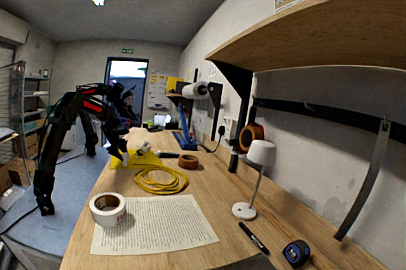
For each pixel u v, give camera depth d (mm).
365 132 235
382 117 181
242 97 706
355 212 194
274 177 573
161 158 860
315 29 190
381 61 134
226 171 798
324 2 108
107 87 682
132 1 1318
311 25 184
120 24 1964
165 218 407
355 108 262
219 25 1143
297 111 430
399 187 118
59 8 920
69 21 1384
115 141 651
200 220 423
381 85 170
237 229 398
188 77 2141
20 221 195
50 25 1234
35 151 1702
